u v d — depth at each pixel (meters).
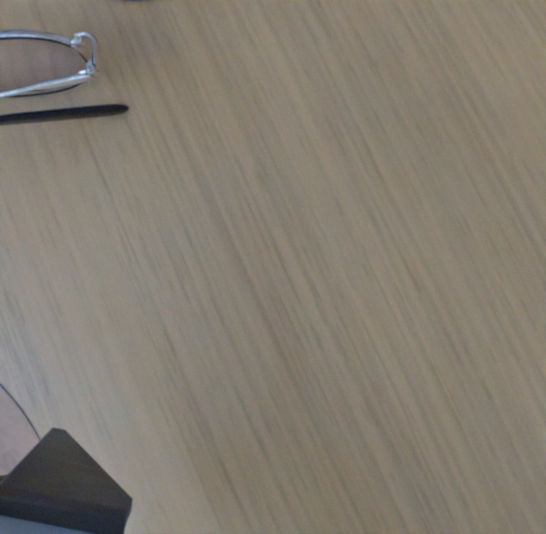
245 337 0.332
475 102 0.327
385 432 0.316
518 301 0.313
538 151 0.320
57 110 0.342
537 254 0.314
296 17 0.347
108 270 0.348
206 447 0.329
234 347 0.333
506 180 0.320
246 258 0.337
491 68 0.328
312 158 0.337
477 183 0.323
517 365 0.310
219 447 0.328
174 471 0.330
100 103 0.359
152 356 0.339
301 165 0.337
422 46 0.334
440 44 0.333
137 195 0.350
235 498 0.324
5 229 0.360
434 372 0.316
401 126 0.332
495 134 0.324
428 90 0.331
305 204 0.335
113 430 0.338
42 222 0.357
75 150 0.358
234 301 0.335
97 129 0.358
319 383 0.324
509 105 0.324
